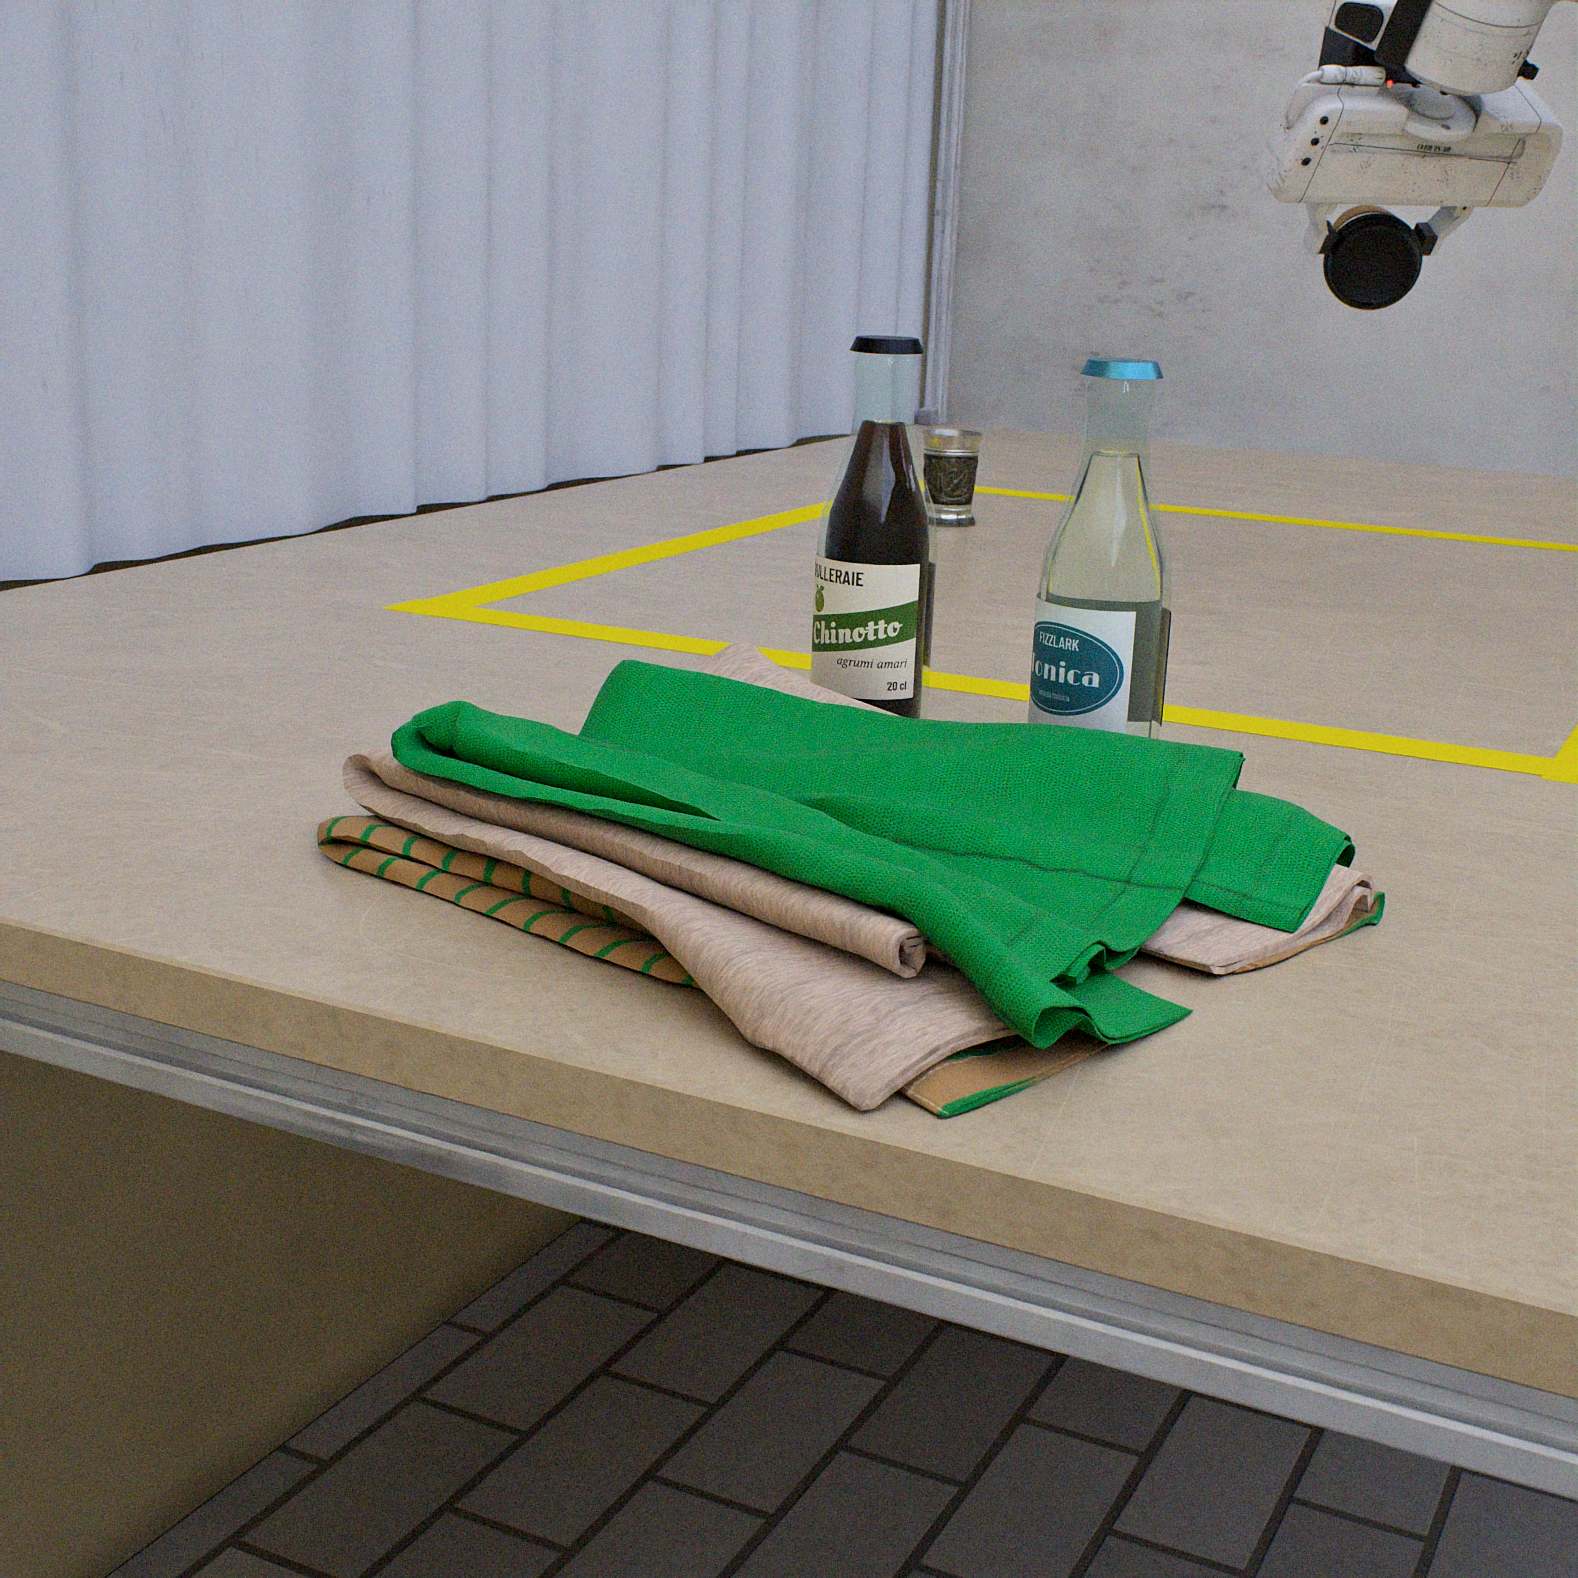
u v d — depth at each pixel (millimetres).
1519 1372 488
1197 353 2513
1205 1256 519
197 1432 1685
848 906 623
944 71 2292
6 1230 1462
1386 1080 603
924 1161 550
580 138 1734
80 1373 1551
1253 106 2421
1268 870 728
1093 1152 550
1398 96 1394
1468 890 779
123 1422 1603
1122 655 836
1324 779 927
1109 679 838
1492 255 2341
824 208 2155
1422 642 1241
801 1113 567
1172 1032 633
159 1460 1648
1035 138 2544
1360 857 815
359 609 1218
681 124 1861
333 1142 659
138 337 1318
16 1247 1473
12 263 1222
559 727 966
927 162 2317
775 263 2047
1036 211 2563
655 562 1413
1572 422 2342
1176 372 2529
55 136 1223
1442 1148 560
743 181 1967
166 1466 1656
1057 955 633
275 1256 1741
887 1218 571
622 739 841
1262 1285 513
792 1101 574
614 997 643
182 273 1346
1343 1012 654
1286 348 2465
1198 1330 543
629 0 1747
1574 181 2287
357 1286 1854
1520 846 838
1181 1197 526
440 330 1609
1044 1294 562
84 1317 1546
